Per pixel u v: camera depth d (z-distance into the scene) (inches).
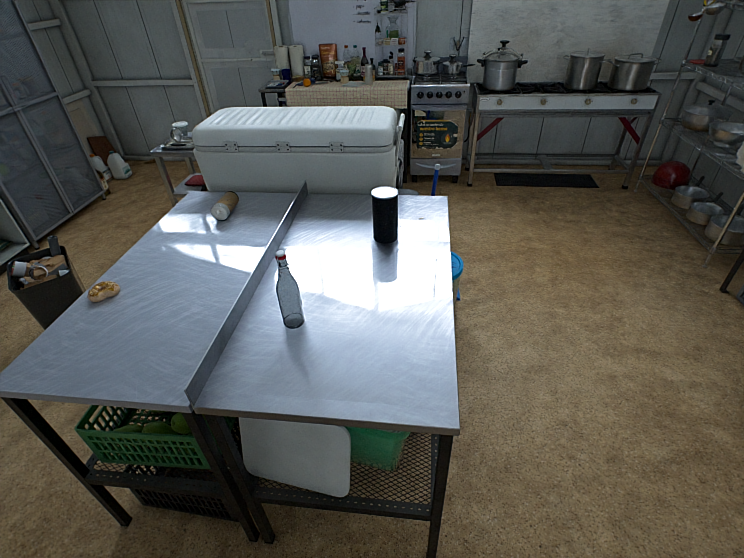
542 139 168.83
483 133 147.23
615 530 63.40
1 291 117.32
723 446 73.35
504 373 87.88
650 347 92.08
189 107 177.99
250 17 155.30
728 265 114.45
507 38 146.91
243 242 66.73
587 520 64.66
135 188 169.40
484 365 89.78
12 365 47.49
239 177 81.25
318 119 77.77
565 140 168.01
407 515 52.26
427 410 40.69
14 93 122.35
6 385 45.20
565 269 115.74
